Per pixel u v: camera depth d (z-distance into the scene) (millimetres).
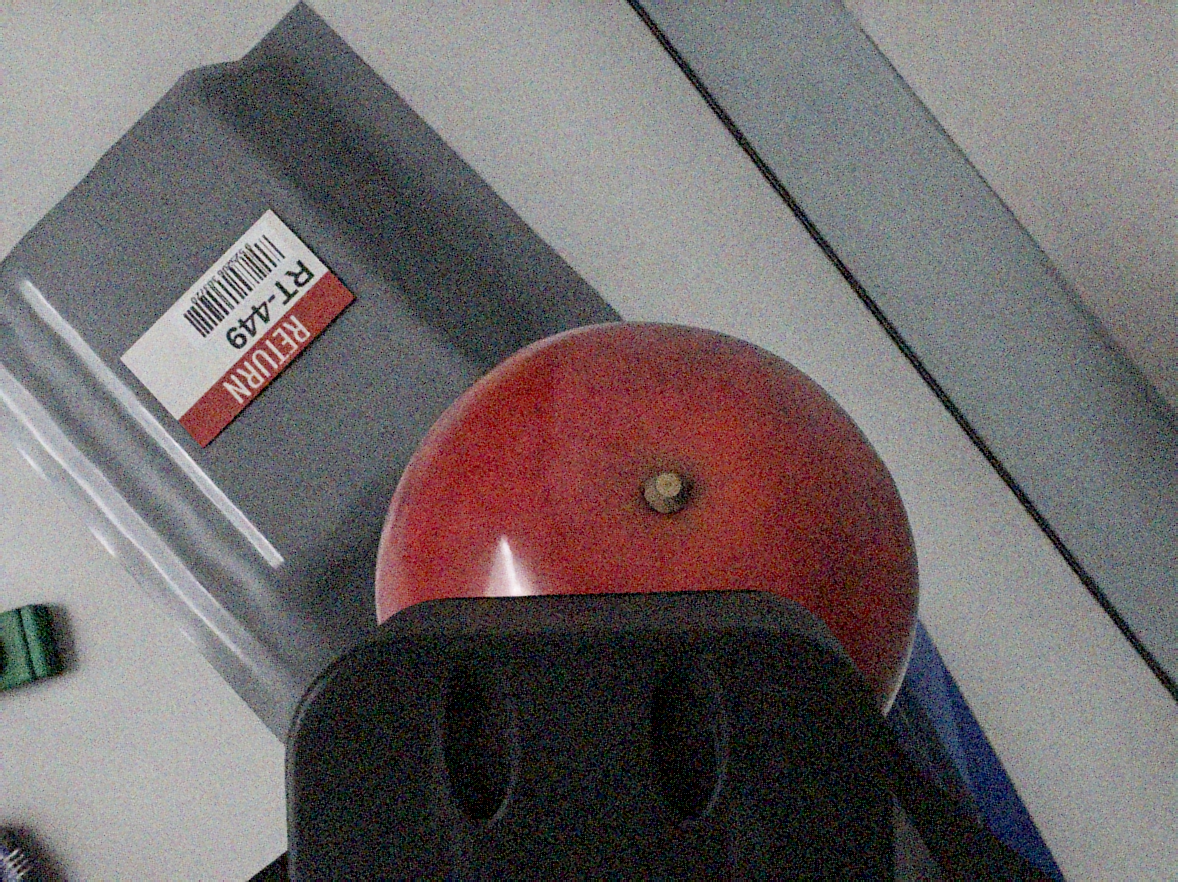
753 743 121
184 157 570
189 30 623
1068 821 552
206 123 569
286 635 578
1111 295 323
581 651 122
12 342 604
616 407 240
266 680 593
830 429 249
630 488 234
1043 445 480
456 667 123
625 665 122
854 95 402
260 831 589
